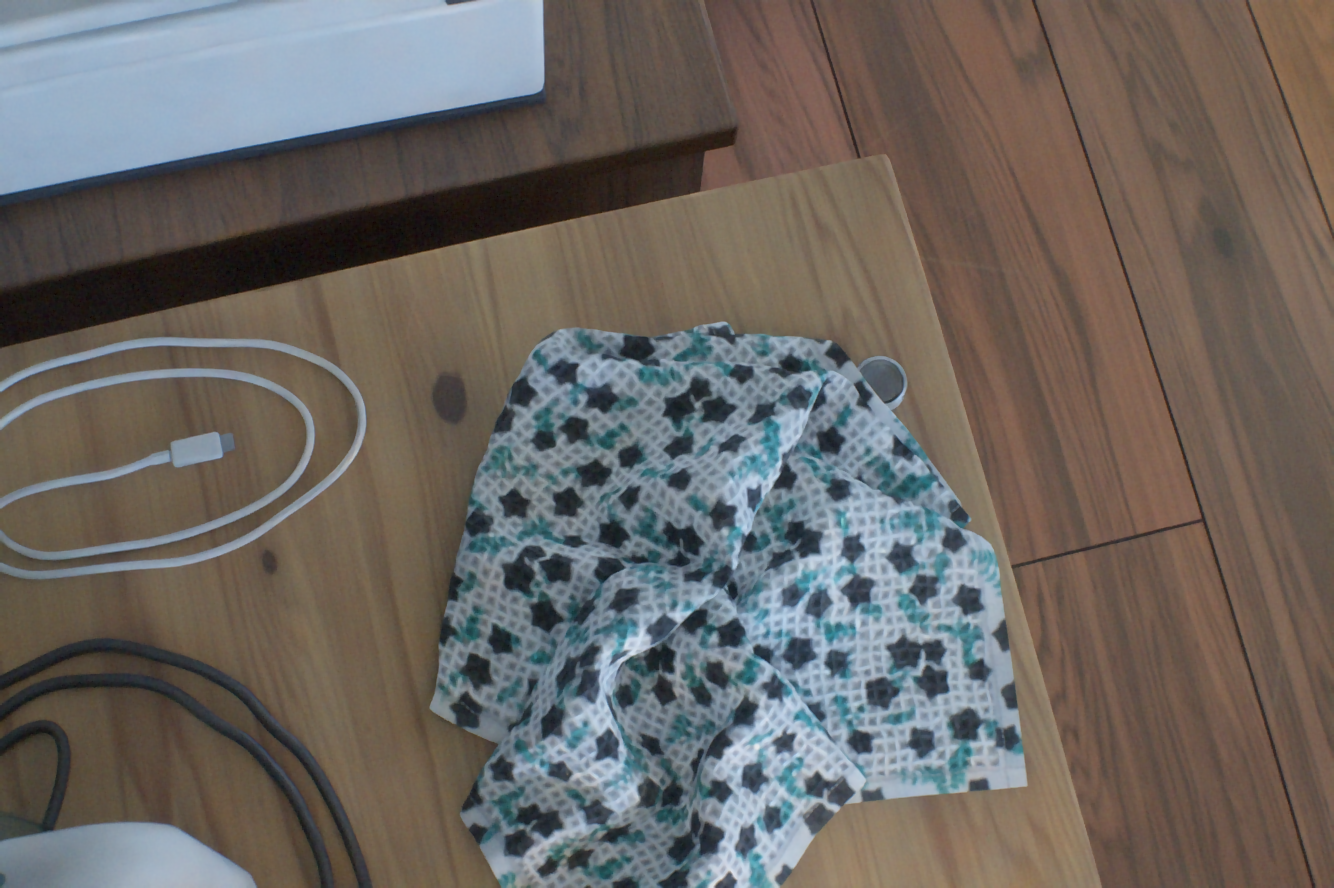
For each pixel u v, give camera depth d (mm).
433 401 1082
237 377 1080
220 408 1078
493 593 1038
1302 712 1815
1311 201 1953
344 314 1094
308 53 1036
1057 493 1865
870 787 1030
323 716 1035
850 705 1041
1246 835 1784
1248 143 1968
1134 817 1786
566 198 1192
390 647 1046
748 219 1116
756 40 1981
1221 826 1785
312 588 1053
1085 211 1942
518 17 1047
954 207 1939
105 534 1058
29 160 1072
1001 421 1883
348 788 1026
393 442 1076
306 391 1082
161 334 1088
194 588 1051
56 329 1185
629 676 1038
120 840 819
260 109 1077
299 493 1067
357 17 1015
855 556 1047
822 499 1047
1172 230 1940
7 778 1021
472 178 1129
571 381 1058
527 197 1179
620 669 1030
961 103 1970
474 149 1133
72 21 971
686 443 1056
